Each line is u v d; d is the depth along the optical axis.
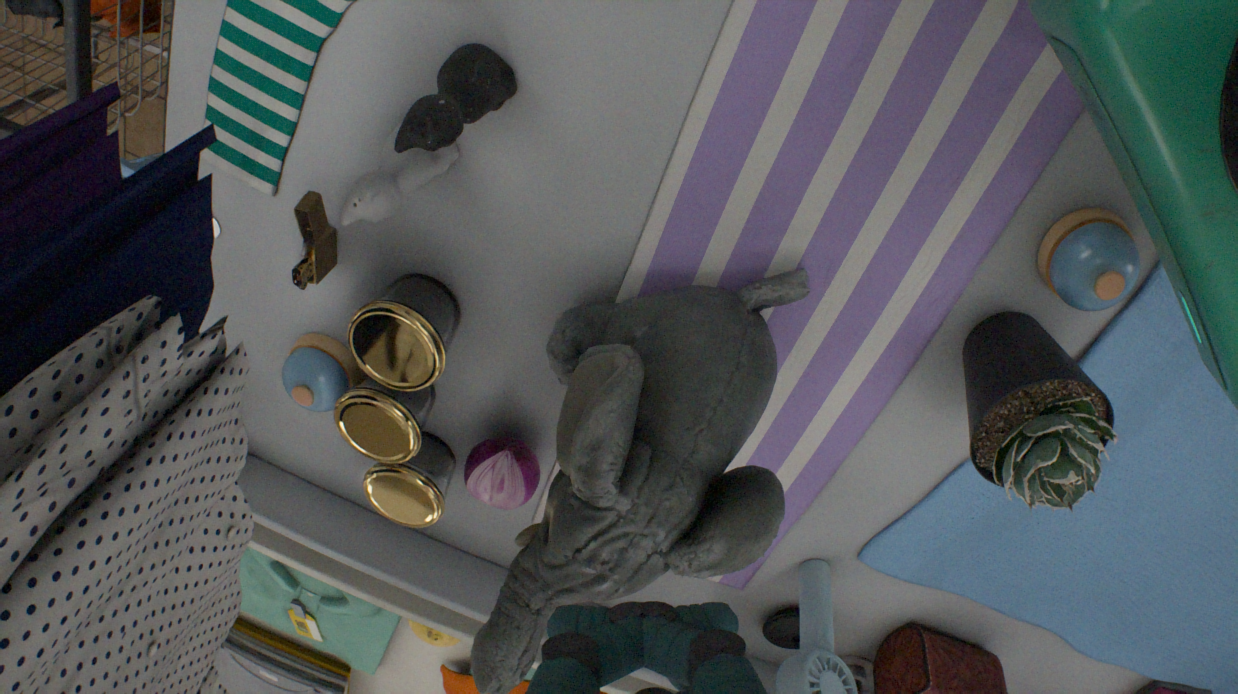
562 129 0.477
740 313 0.480
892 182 0.462
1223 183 0.250
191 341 0.272
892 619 0.750
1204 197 0.256
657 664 0.208
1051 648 0.758
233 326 0.631
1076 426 0.389
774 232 0.497
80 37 0.708
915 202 0.467
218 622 0.449
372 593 0.750
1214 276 0.277
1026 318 0.495
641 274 0.533
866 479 0.627
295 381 0.598
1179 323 0.483
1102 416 0.431
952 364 0.542
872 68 0.420
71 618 0.216
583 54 0.444
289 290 0.594
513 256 0.542
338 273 0.575
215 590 0.419
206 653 0.435
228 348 0.650
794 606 0.755
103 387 0.202
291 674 0.974
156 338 0.229
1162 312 0.478
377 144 0.501
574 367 0.517
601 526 0.395
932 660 0.689
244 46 0.460
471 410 0.645
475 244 0.540
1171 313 0.478
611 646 0.206
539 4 0.428
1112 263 0.426
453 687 0.943
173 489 0.291
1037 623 0.720
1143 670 0.765
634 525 0.398
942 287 0.500
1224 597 0.667
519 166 0.497
